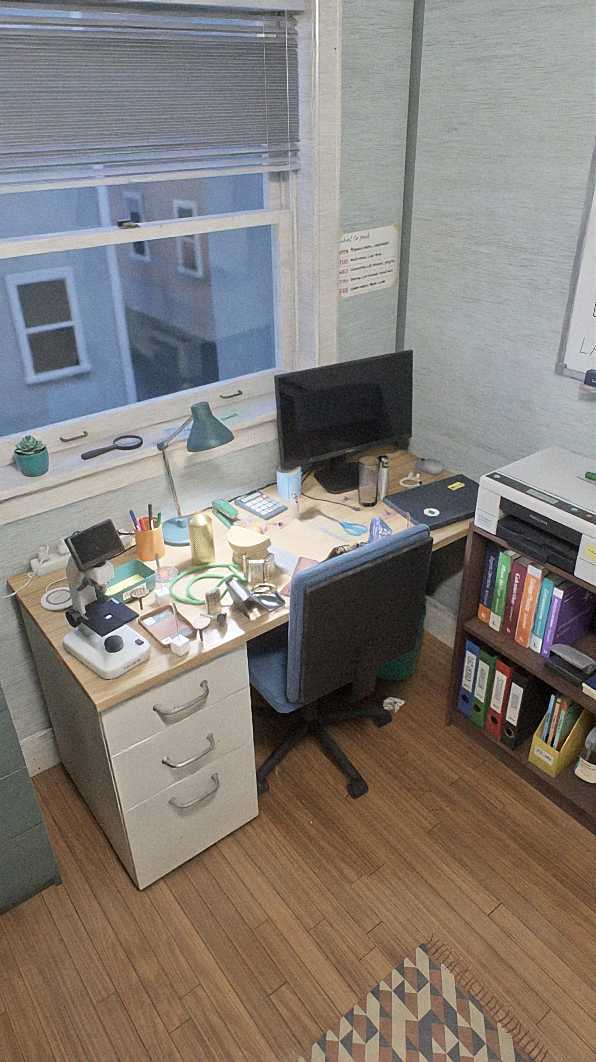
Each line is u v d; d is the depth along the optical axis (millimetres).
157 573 1936
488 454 2326
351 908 1892
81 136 1662
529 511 1833
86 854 2044
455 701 2388
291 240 2088
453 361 2317
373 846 2047
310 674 1811
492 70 1882
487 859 2006
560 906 1885
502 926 1843
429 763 2299
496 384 2207
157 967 1772
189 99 1780
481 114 1949
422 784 2229
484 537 2079
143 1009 1691
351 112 2027
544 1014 1665
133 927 1860
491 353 2184
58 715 2046
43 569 1938
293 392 2162
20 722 2191
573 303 1900
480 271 2119
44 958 1797
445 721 2434
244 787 2009
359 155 2101
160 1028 1655
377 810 2151
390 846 2046
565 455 2027
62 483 1936
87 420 2029
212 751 1859
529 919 1857
